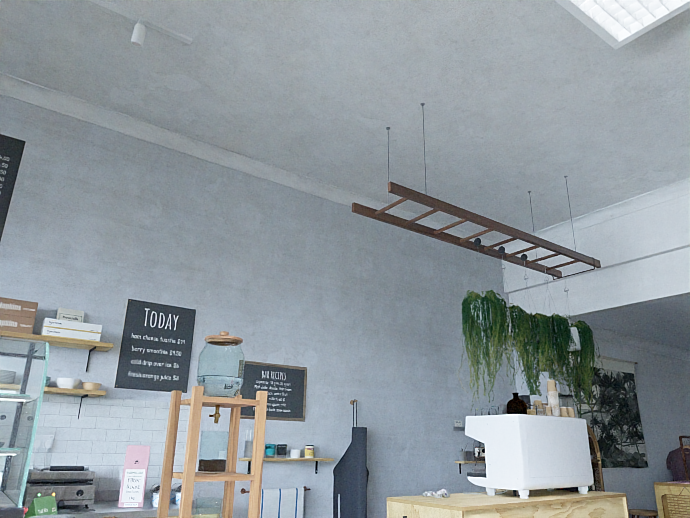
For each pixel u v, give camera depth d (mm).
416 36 3186
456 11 2996
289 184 4852
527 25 3085
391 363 5028
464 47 3267
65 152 3757
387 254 5372
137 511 2881
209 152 4420
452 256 5963
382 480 4620
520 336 3916
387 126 4094
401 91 3686
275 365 4287
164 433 3650
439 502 3109
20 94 3661
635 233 5189
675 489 4831
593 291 5508
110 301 3675
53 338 3222
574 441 3782
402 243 5542
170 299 3931
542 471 3490
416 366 5206
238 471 3893
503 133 4158
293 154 4511
